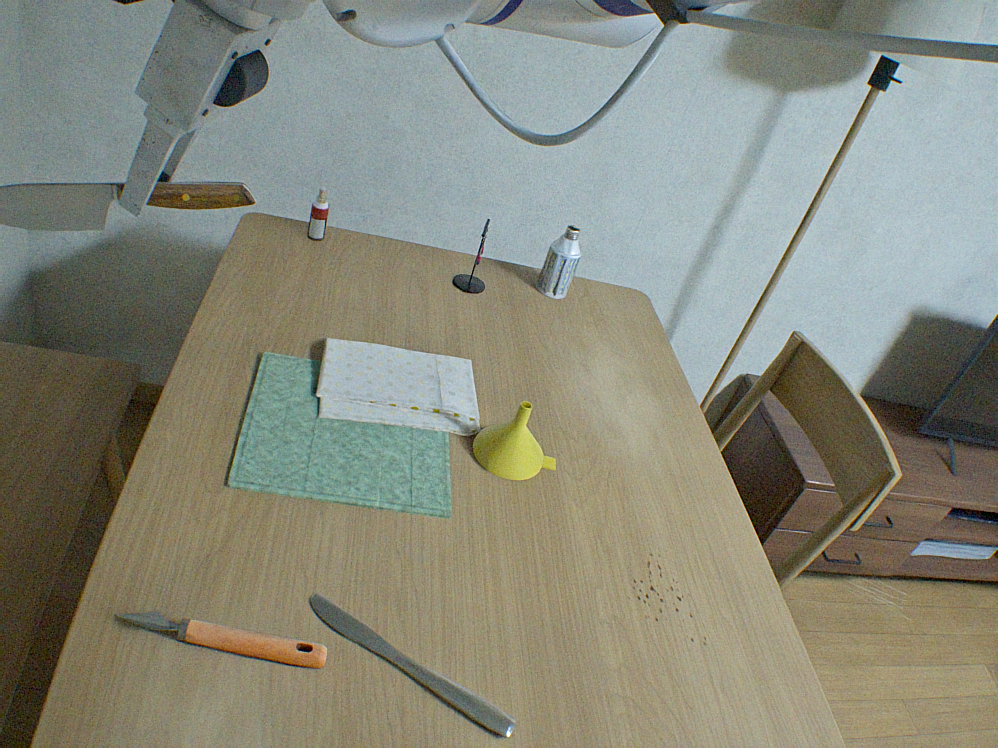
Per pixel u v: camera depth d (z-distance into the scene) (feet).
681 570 2.867
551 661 2.370
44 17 4.006
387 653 2.212
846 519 3.701
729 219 5.334
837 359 6.271
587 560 2.777
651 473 3.304
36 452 3.527
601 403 3.634
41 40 4.089
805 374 4.402
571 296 4.442
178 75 1.607
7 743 3.501
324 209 4.007
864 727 5.220
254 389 2.994
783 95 4.766
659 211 5.252
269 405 2.945
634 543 2.918
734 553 3.027
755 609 2.799
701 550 2.989
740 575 2.931
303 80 4.461
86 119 4.443
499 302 4.144
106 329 5.453
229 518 2.462
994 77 4.739
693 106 4.778
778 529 5.516
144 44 4.202
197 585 2.218
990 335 5.297
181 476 2.541
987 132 5.009
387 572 2.478
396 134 4.741
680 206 5.239
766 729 2.358
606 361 3.960
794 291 5.783
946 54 0.839
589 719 2.230
